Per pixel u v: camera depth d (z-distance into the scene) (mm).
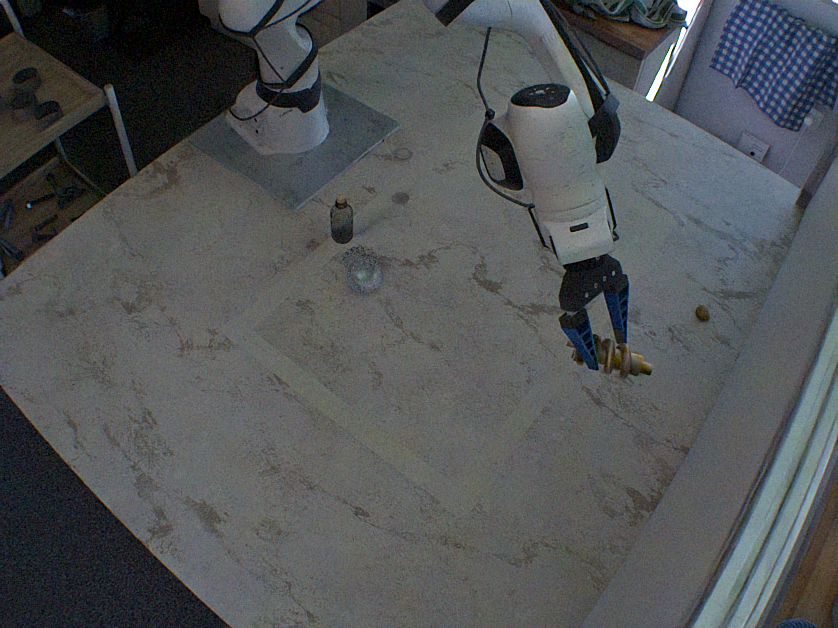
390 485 1004
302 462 1015
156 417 1038
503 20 827
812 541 998
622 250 1288
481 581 928
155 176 1328
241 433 1034
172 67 2900
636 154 1448
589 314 1199
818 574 964
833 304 473
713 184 1416
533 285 1227
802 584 955
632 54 1775
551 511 993
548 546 962
